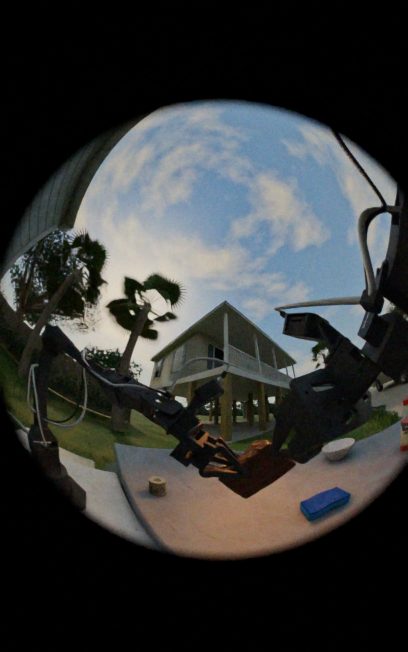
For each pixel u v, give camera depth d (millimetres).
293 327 133
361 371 57
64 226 486
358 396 52
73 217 515
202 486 218
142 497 93
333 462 186
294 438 115
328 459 225
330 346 91
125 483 121
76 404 2370
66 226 517
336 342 85
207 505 120
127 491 92
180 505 105
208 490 196
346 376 69
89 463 237
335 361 82
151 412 193
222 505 122
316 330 109
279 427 91
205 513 87
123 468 194
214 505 122
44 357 111
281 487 169
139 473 207
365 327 51
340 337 82
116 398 169
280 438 92
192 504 118
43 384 87
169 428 156
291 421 53
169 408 179
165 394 194
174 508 89
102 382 166
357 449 165
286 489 151
